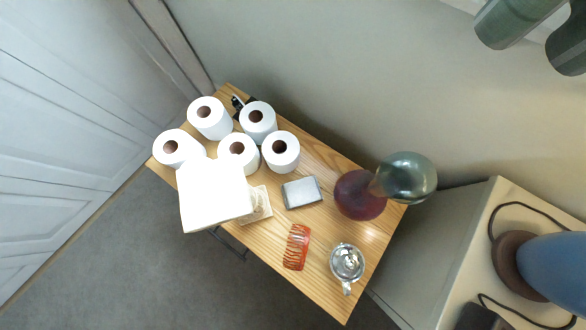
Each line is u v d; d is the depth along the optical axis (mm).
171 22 750
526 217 385
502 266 346
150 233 975
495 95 313
